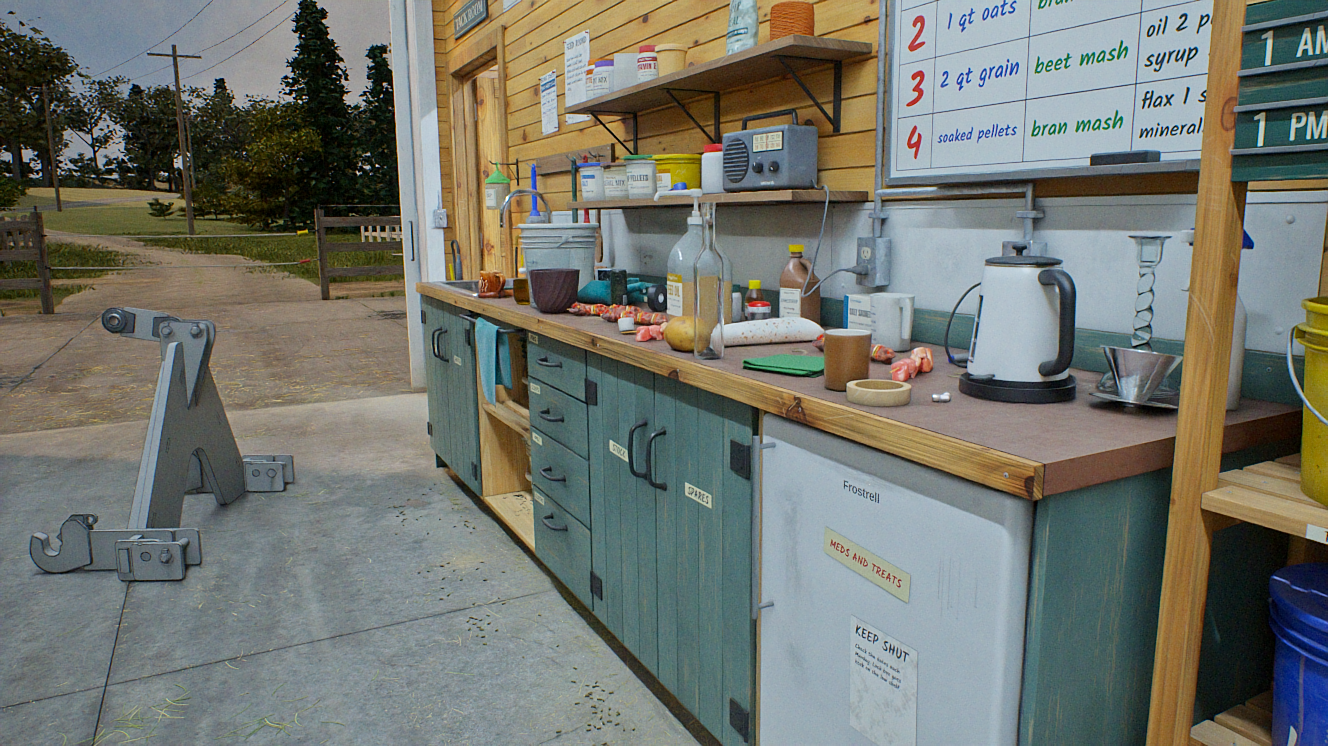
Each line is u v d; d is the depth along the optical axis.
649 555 2.033
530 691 2.195
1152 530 1.151
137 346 8.384
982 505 1.111
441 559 3.054
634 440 2.051
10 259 11.190
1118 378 1.283
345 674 2.281
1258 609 1.319
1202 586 1.088
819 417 1.361
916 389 1.449
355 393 6.003
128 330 3.250
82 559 2.939
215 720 2.070
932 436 1.145
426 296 3.954
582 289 2.907
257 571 2.958
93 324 10.258
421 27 5.460
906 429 1.188
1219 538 1.235
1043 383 1.338
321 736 2.005
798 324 1.990
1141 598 1.163
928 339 1.967
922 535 1.214
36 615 2.627
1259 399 1.342
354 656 2.376
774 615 1.574
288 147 47.681
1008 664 1.116
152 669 2.308
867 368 1.435
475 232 5.717
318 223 12.925
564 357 2.421
